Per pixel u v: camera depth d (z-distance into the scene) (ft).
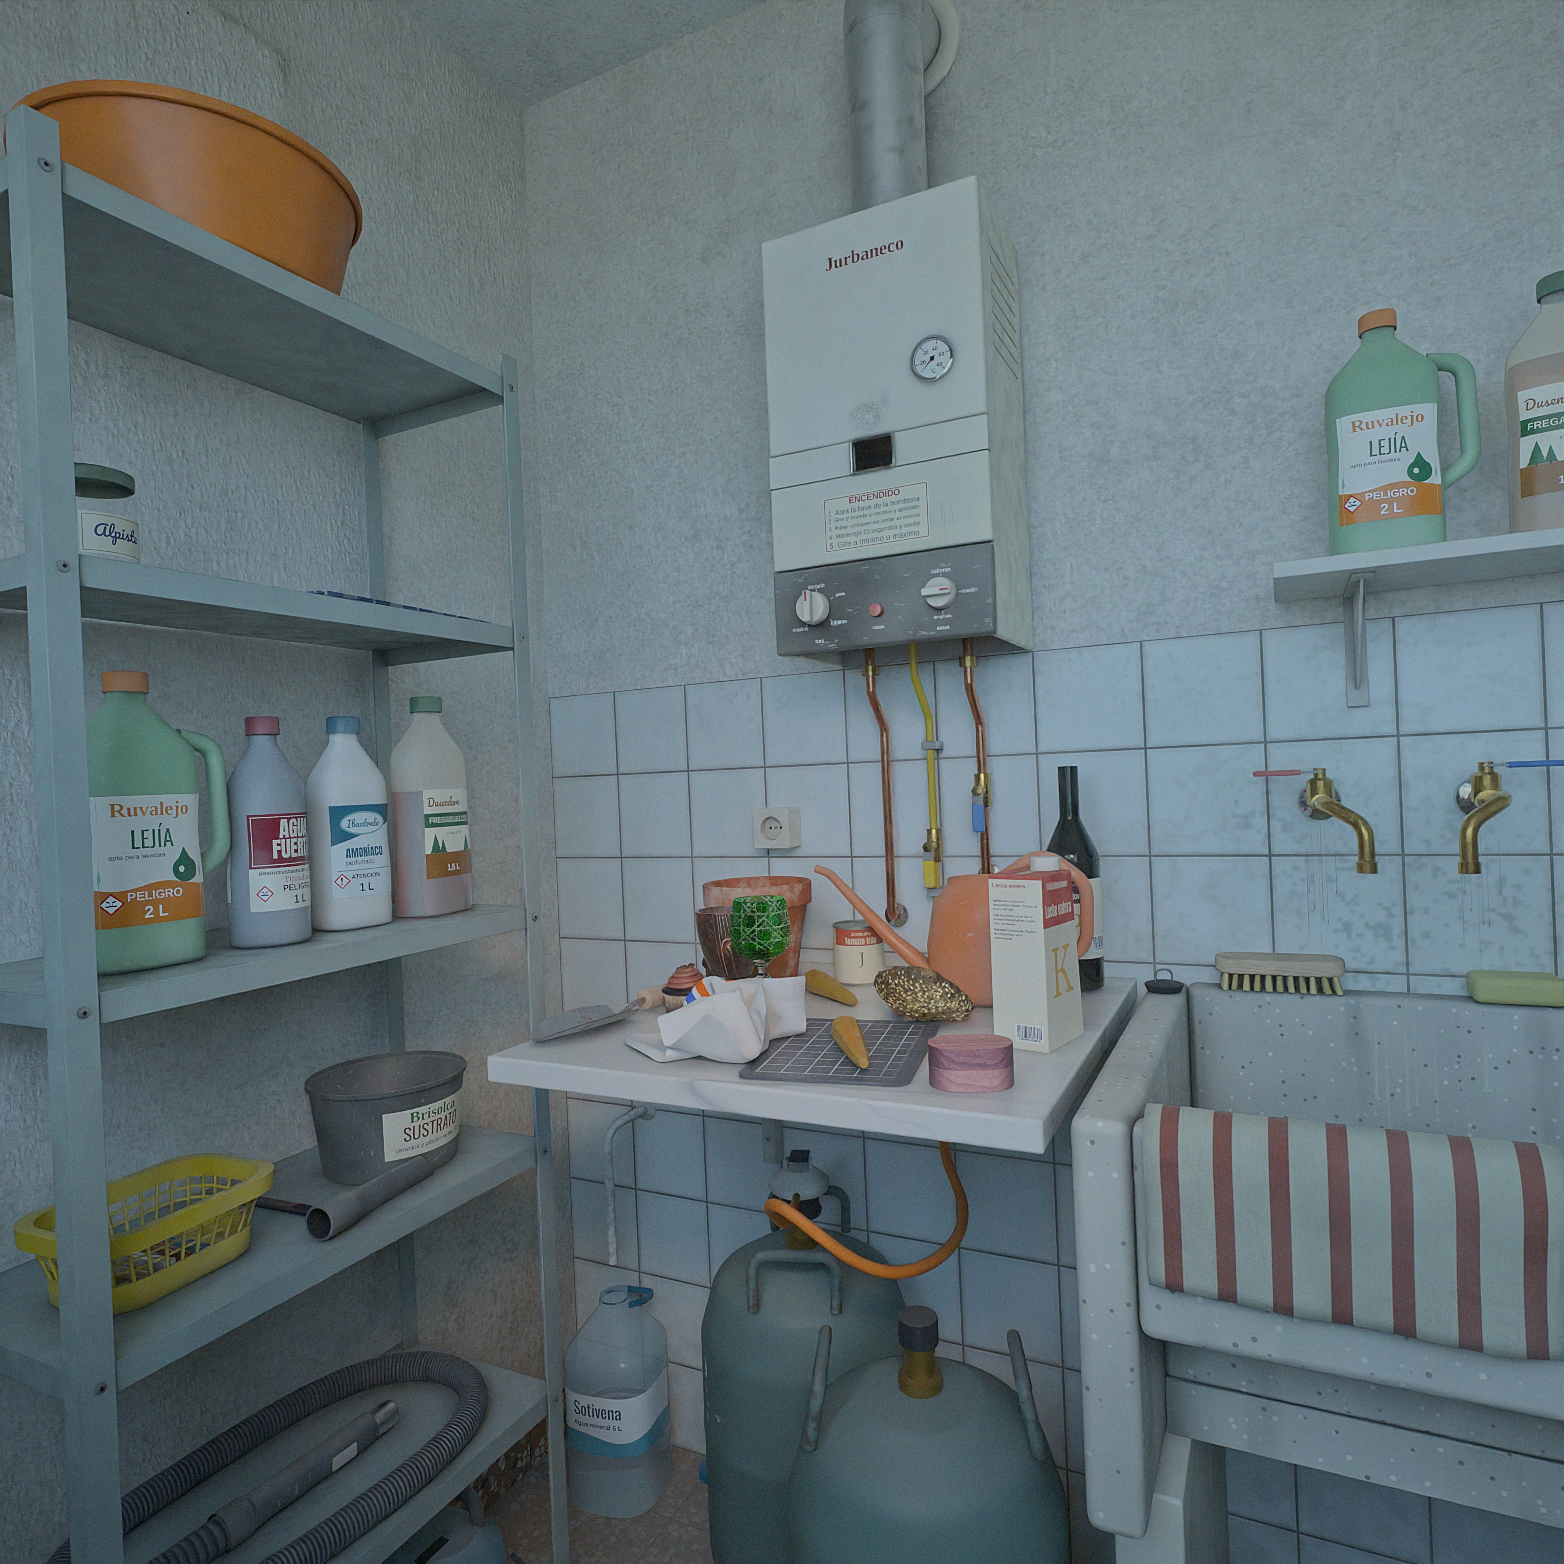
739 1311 4.376
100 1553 2.757
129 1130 3.818
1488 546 3.387
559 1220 6.009
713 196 5.494
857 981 4.622
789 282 4.483
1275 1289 2.499
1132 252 4.515
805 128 5.234
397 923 4.055
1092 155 4.584
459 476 5.497
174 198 3.185
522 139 6.072
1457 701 3.996
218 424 4.247
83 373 3.770
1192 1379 3.140
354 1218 3.598
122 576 2.919
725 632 5.522
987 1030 3.746
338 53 4.875
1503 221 3.893
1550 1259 2.252
